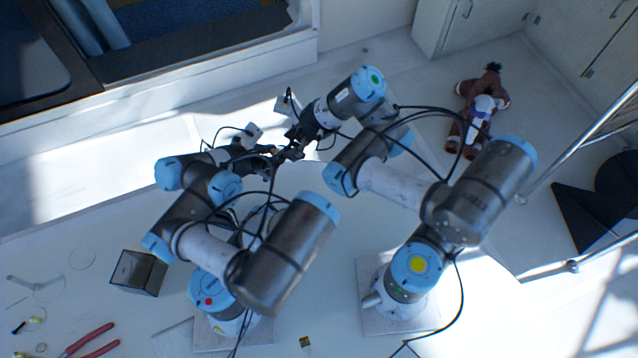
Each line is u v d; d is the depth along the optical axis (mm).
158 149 1954
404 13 2250
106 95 1833
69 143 1975
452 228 539
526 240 1731
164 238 637
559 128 1997
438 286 927
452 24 1990
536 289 1635
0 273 947
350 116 742
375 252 965
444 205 547
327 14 2033
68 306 911
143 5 2395
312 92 2110
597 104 2025
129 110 1950
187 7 2394
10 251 972
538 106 2060
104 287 930
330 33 2149
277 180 1056
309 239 551
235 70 2013
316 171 1069
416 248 741
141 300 916
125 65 1921
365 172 649
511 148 573
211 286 712
